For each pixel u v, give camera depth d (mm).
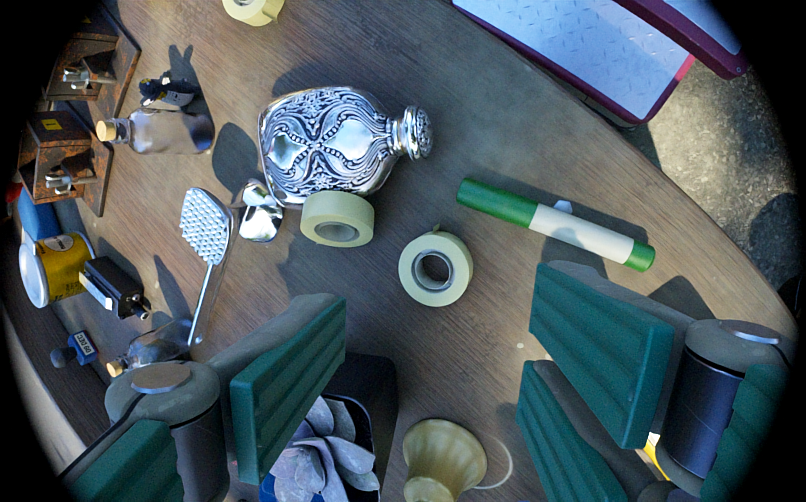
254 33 284
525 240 251
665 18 236
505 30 737
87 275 410
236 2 265
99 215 422
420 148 230
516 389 283
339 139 236
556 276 75
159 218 385
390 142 233
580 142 222
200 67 313
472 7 747
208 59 307
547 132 228
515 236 253
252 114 305
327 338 81
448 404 309
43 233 451
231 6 264
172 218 376
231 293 371
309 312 77
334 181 249
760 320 205
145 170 375
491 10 735
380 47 251
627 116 700
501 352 279
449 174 258
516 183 243
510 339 274
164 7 311
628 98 688
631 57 665
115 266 434
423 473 279
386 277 299
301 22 267
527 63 221
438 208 268
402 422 333
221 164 332
